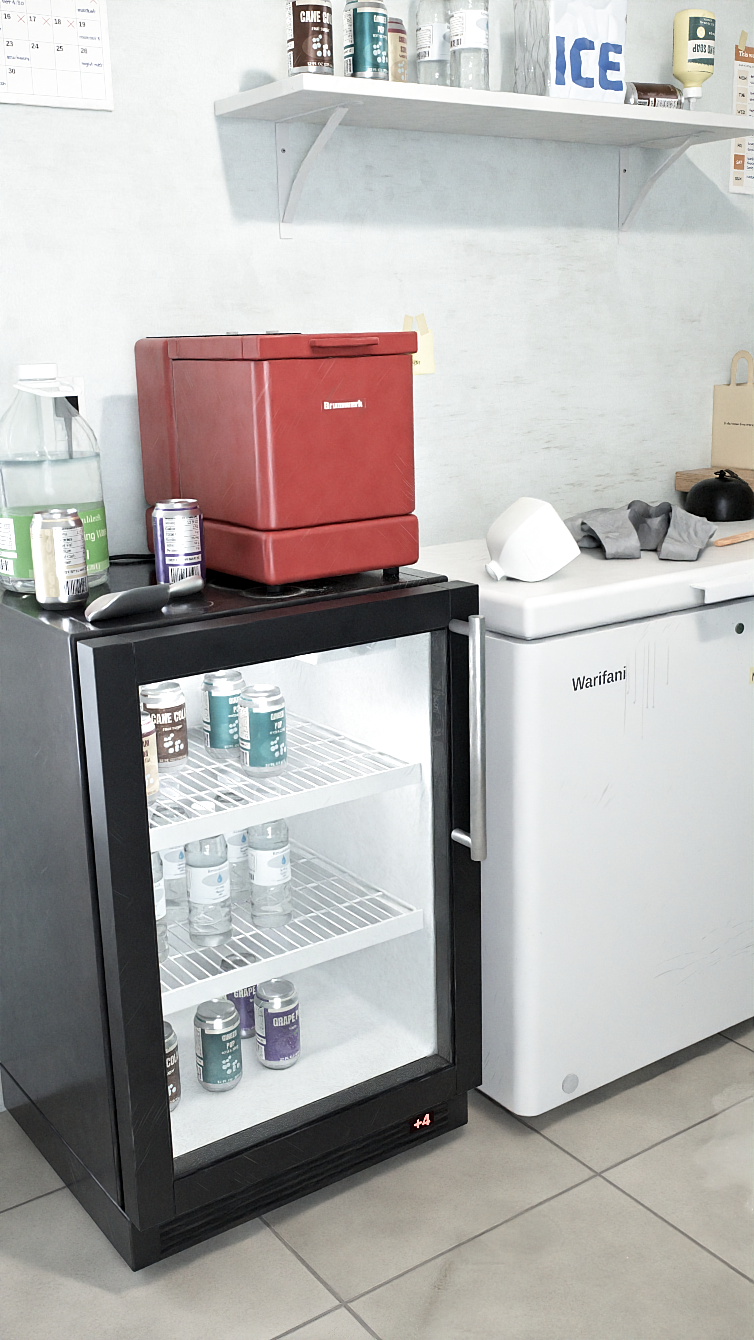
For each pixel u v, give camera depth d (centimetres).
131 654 152.8
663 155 260.2
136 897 159.3
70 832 165.8
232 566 180.6
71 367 200.4
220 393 175.4
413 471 183.4
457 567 208.4
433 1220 187.3
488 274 241.5
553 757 191.1
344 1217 188.5
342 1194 193.5
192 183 205.8
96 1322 169.7
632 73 251.8
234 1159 175.5
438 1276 176.2
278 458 170.4
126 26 195.3
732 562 206.4
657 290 266.2
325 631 167.6
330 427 174.0
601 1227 184.9
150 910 160.8
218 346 173.7
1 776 185.0
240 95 198.4
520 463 254.4
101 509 182.2
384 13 194.5
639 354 266.8
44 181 192.8
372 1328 167.4
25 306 194.7
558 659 187.9
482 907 202.5
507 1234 184.0
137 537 211.9
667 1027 218.0
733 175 271.8
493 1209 189.3
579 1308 169.8
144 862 159.1
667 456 276.9
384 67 196.1
